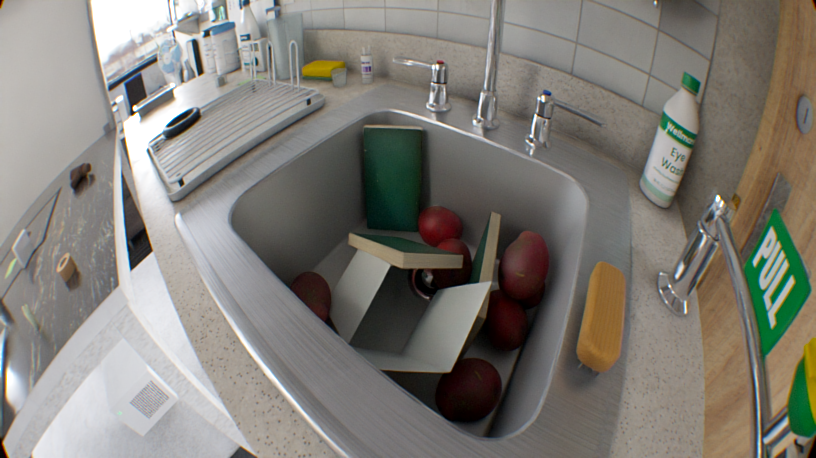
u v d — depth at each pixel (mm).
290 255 468
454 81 597
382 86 637
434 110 529
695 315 213
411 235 594
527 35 472
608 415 165
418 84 653
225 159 411
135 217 1500
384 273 376
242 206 363
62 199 452
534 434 167
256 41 790
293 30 826
